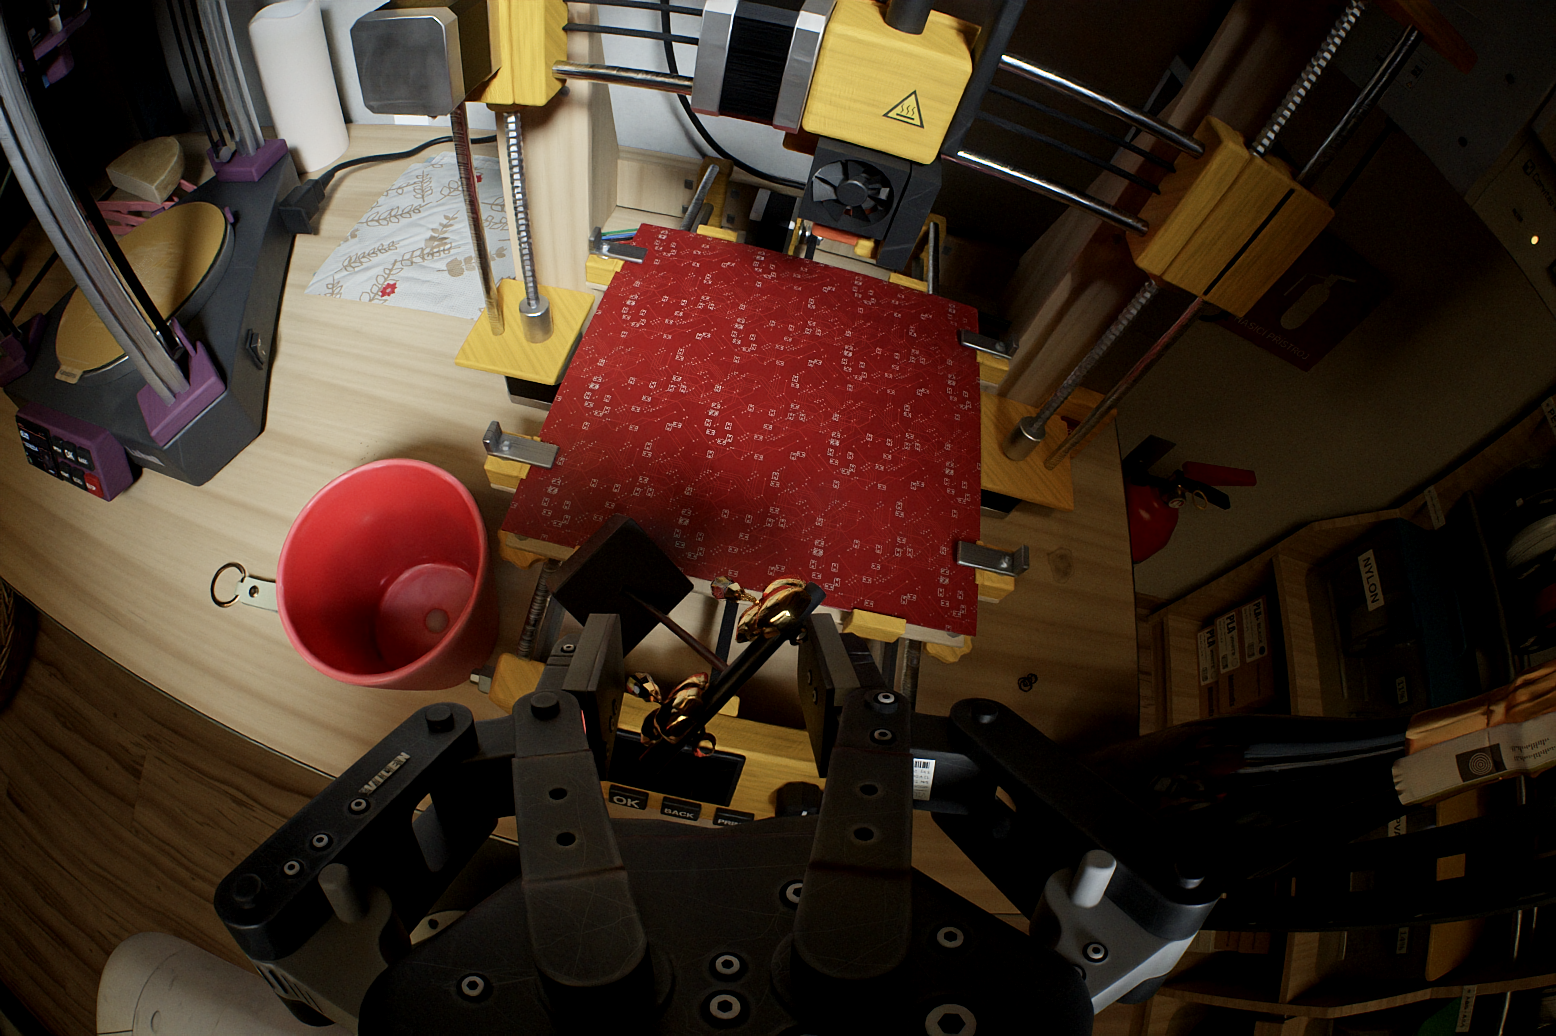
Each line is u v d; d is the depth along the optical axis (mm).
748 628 139
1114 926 68
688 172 457
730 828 83
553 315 373
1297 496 872
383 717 300
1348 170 407
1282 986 602
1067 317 343
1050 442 404
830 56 155
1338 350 601
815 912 59
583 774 82
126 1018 95
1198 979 862
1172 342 278
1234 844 188
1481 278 418
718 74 160
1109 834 77
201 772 778
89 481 262
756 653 139
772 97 166
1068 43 410
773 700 352
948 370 353
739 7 142
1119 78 424
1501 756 98
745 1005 54
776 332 340
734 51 153
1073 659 399
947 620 284
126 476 291
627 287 336
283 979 50
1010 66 183
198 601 295
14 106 77
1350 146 385
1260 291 228
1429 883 141
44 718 672
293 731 282
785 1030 51
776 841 80
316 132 446
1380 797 139
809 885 63
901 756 90
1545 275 201
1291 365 648
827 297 360
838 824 76
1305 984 592
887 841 73
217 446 313
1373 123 352
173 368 258
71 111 400
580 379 303
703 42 151
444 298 427
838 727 115
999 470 384
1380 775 141
